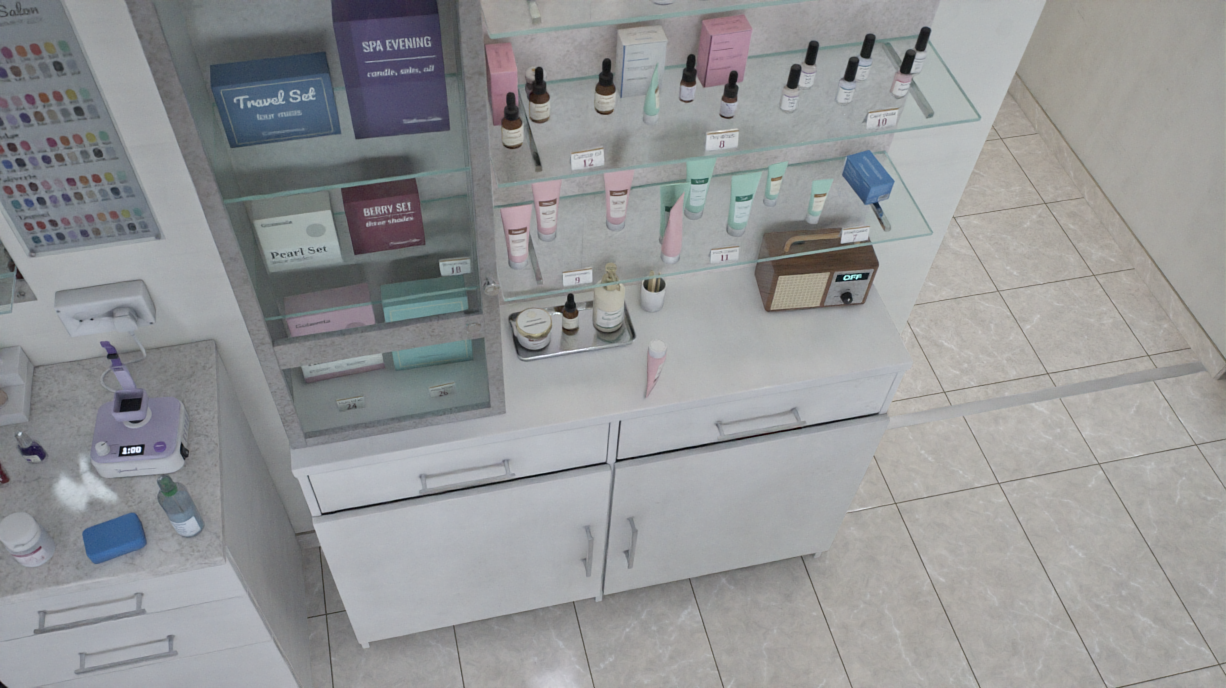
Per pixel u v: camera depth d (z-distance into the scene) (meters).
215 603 1.939
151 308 1.899
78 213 1.719
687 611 2.675
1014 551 2.796
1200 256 3.123
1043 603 2.711
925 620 2.676
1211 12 2.928
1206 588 2.747
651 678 2.571
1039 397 3.090
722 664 2.596
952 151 2.075
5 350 1.927
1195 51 3.008
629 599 2.690
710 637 2.636
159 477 1.854
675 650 2.614
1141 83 3.239
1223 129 2.957
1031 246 3.448
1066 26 3.537
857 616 2.678
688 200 1.856
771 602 2.695
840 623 2.666
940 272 3.372
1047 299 3.316
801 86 1.707
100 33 1.480
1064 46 3.564
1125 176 3.380
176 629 1.987
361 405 1.970
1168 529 2.846
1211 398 3.105
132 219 1.753
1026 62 3.783
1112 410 3.072
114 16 1.464
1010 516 2.858
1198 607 2.715
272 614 2.159
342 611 2.653
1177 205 3.179
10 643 1.889
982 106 1.992
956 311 3.278
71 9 1.443
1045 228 3.498
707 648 2.619
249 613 2.000
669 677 2.573
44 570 1.746
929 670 2.599
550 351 2.059
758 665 2.596
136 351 2.016
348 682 2.547
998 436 3.009
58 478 1.848
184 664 2.115
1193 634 2.671
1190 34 3.015
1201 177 3.066
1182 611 2.707
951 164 2.106
